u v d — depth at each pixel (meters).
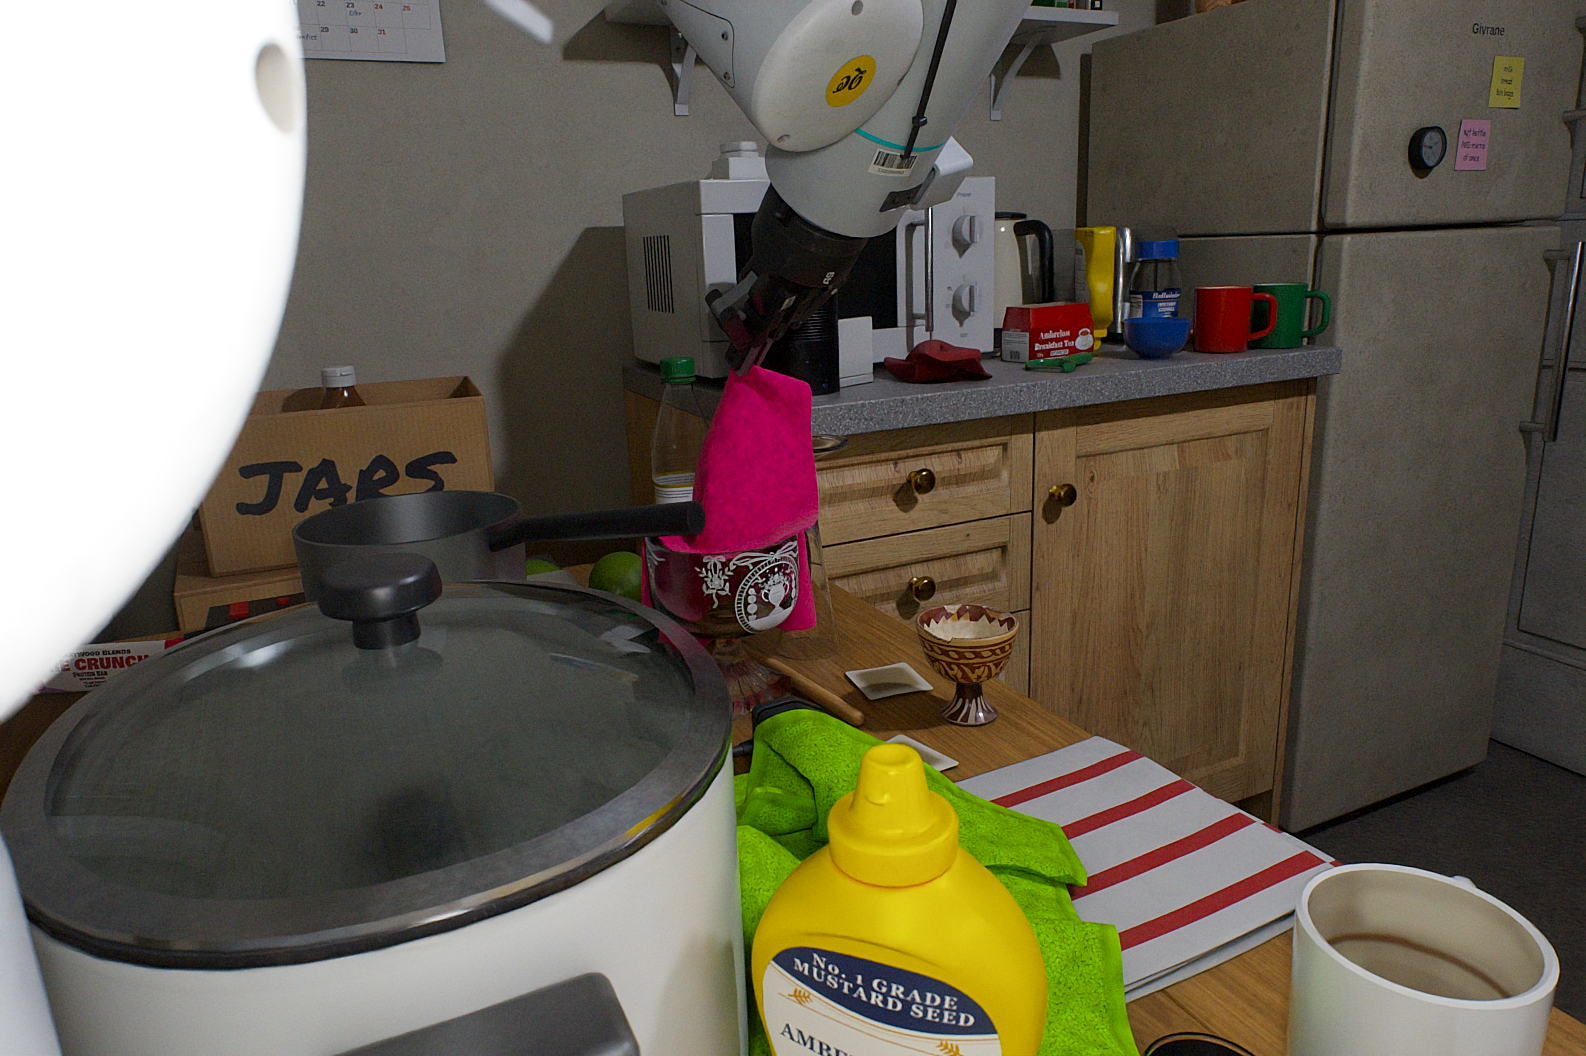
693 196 1.350
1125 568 1.536
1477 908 0.395
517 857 0.283
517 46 1.617
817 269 0.687
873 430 1.253
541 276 1.707
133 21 0.072
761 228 0.688
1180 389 1.452
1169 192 1.893
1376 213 1.602
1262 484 1.628
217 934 0.258
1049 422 1.415
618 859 0.295
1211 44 1.764
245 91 0.081
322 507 1.202
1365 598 1.792
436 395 1.444
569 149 1.683
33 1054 0.157
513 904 0.275
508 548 0.752
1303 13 1.601
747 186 1.352
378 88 1.548
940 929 0.305
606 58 1.678
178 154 0.076
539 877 0.279
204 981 0.261
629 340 1.793
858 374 1.370
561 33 1.641
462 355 1.680
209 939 0.256
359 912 0.263
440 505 0.845
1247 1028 0.461
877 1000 0.313
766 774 0.582
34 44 0.067
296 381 1.585
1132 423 1.480
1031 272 1.782
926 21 0.533
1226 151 1.767
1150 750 1.643
